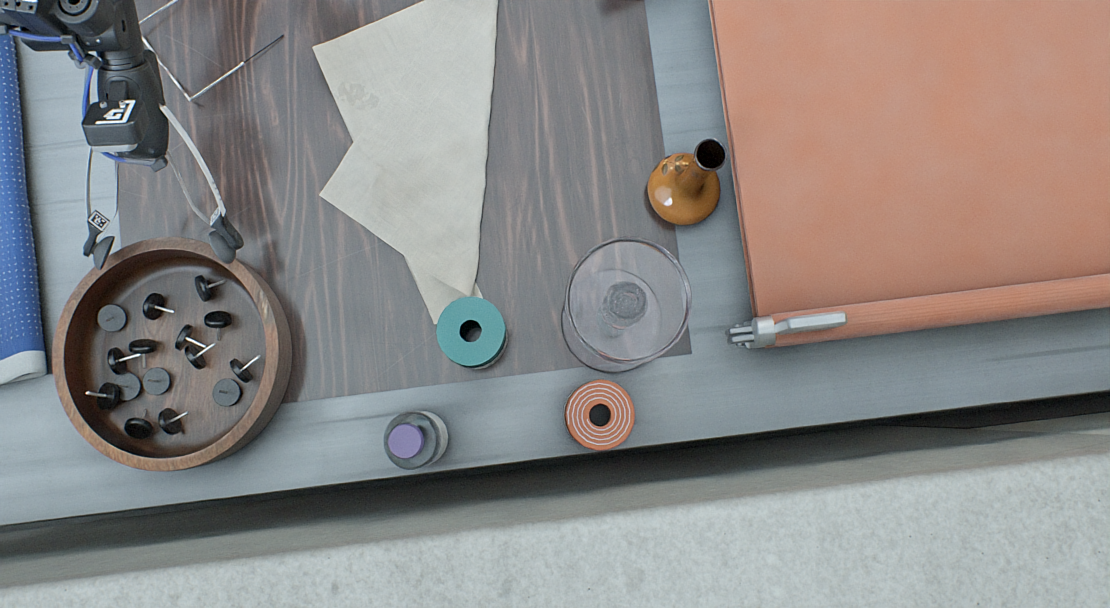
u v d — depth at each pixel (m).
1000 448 1.133
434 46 1.295
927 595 0.740
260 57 1.296
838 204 1.158
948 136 1.166
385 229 1.264
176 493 1.239
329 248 1.269
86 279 1.192
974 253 1.151
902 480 0.752
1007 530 0.745
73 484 1.240
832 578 0.742
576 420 1.139
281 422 1.247
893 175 1.161
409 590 0.742
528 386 1.251
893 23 1.180
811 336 1.121
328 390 1.250
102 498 1.238
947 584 0.741
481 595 0.742
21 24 0.974
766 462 1.341
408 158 1.277
